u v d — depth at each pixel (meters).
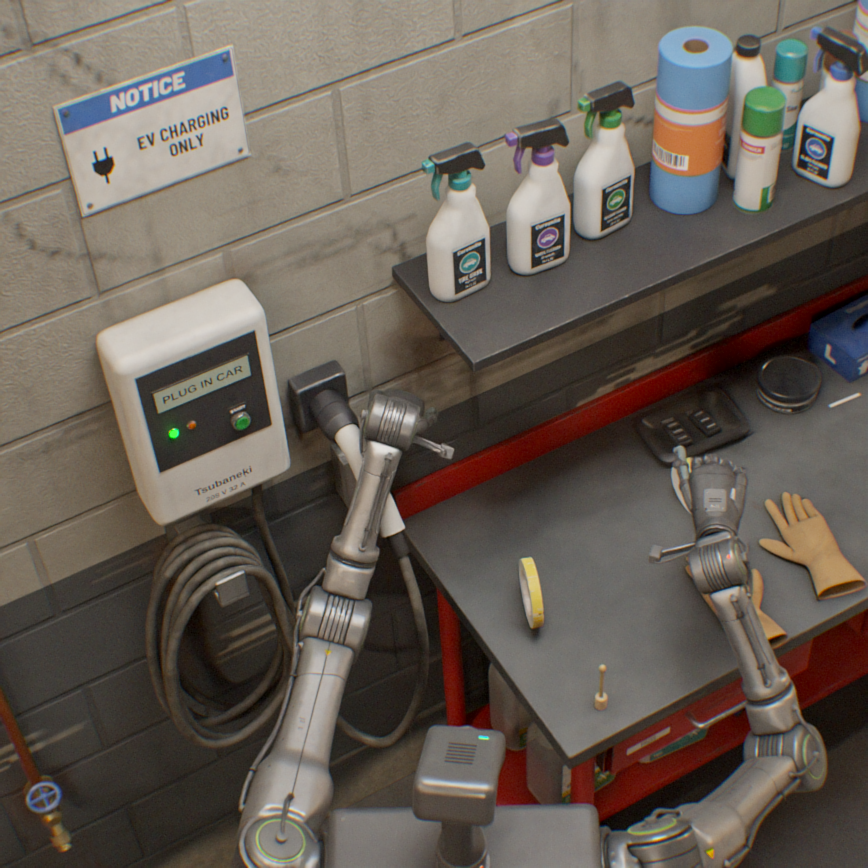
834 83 2.451
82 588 2.609
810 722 3.591
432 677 3.337
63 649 2.682
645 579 2.787
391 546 2.493
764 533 2.845
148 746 2.981
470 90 2.348
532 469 2.979
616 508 2.903
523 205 2.372
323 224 2.369
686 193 2.514
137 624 2.739
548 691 2.636
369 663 3.182
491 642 2.710
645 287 2.432
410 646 3.218
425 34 2.239
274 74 2.151
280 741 2.243
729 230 2.515
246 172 2.233
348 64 2.203
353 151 2.308
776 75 2.548
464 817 1.855
